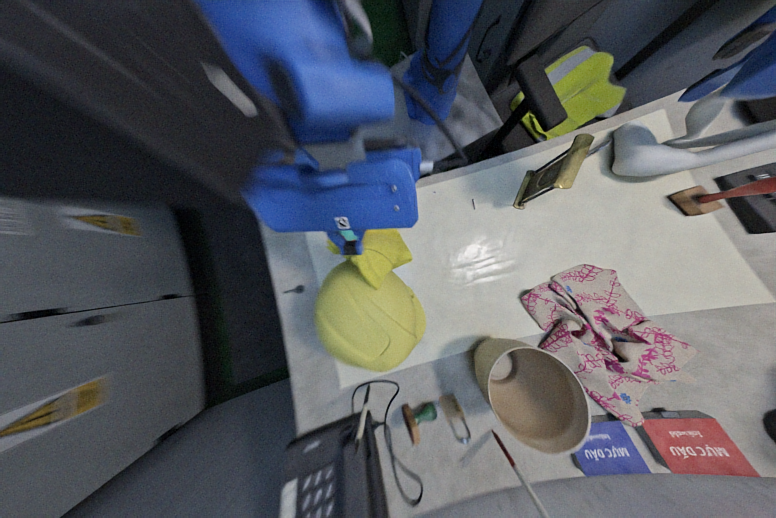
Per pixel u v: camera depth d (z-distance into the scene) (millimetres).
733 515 373
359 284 281
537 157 458
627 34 842
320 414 406
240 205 59
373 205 182
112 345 821
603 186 451
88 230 855
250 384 1120
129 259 912
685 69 748
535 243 439
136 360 859
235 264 1175
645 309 427
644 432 399
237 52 110
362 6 1332
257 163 65
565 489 392
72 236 824
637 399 411
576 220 444
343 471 341
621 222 443
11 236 746
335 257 435
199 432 922
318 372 413
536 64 565
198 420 1029
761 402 416
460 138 617
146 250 965
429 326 420
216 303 1161
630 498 382
